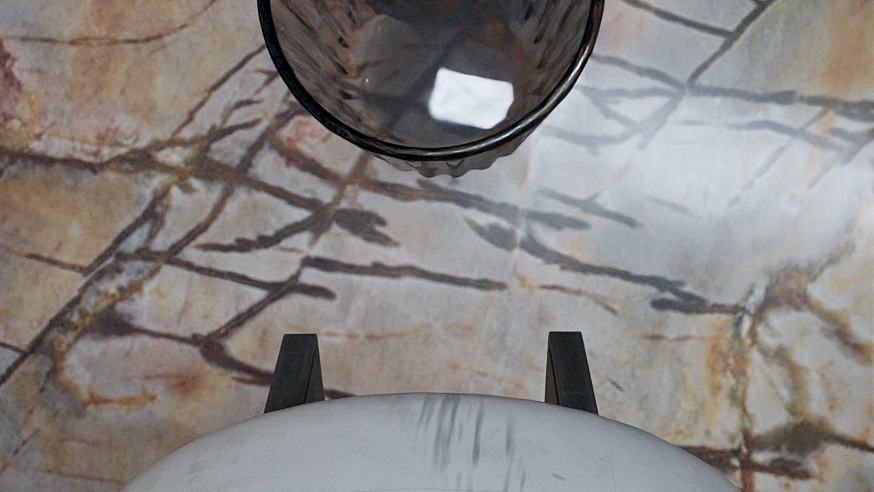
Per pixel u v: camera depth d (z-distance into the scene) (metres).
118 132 0.266
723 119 0.258
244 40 0.263
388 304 0.263
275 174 0.264
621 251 0.260
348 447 0.073
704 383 0.259
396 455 0.072
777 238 0.258
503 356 0.262
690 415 0.260
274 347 0.265
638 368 0.260
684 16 0.258
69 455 0.268
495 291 0.262
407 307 0.263
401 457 0.071
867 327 0.257
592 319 0.260
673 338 0.260
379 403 0.079
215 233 0.265
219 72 0.264
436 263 0.262
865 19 0.255
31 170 0.267
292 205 0.264
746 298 0.258
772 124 0.257
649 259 0.259
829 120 0.256
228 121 0.264
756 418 0.259
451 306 0.262
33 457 0.269
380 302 0.263
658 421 0.260
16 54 0.266
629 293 0.260
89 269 0.267
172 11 0.264
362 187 0.263
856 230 0.257
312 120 0.263
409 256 0.262
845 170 0.256
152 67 0.265
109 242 0.266
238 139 0.264
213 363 0.266
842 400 0.258
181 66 0.264
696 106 0.258
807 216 0.257
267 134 0.264
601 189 0.260
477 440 0.073
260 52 0.263
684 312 0.259
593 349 0.261
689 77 0.258
